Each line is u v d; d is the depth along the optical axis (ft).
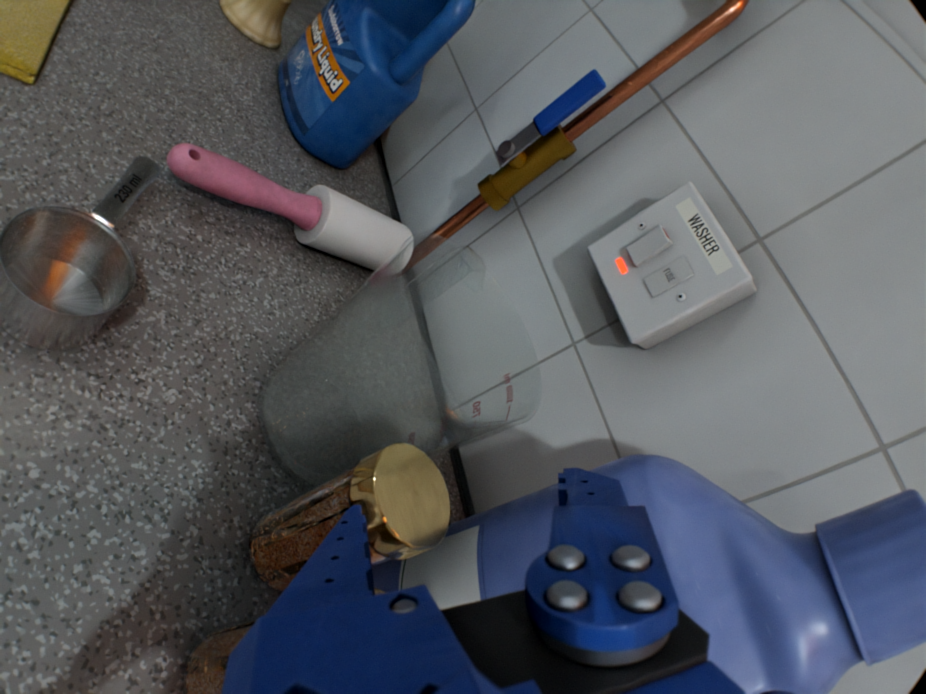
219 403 0.979
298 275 1.338
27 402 0.715
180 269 1.058
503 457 1.374
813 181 0.999
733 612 0.554
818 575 0.533
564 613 0.211
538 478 1.290
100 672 0.619
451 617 0.253
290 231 1.401
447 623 0.229
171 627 0.721
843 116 0.974
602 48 1.450
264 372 1.099
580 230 1.370
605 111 1.291
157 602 0.724
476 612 0.255
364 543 0.371
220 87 1.472
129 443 0.811
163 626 0.713
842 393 0.892
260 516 0.929
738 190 1.106
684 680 0.196
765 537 0.590
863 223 0.919
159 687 0.664
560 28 1.581
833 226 0.957
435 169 1.839
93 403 0.795
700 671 0.199
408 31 1.543
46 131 0.945
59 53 1.053
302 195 1.319
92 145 1.022
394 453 0.748
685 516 0.627
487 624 0.245
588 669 0.207
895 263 0.868
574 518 0.296
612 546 0.261
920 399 0.799
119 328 0.891
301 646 0.220
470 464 1.442
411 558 0.909
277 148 1.546
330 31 1.543
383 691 0.190
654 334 1.098
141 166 0.934
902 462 0.799
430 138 1.900
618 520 0.287
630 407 1.173
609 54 1.429
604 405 1.216
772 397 0.976
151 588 0.728
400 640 0.220
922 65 0.860
